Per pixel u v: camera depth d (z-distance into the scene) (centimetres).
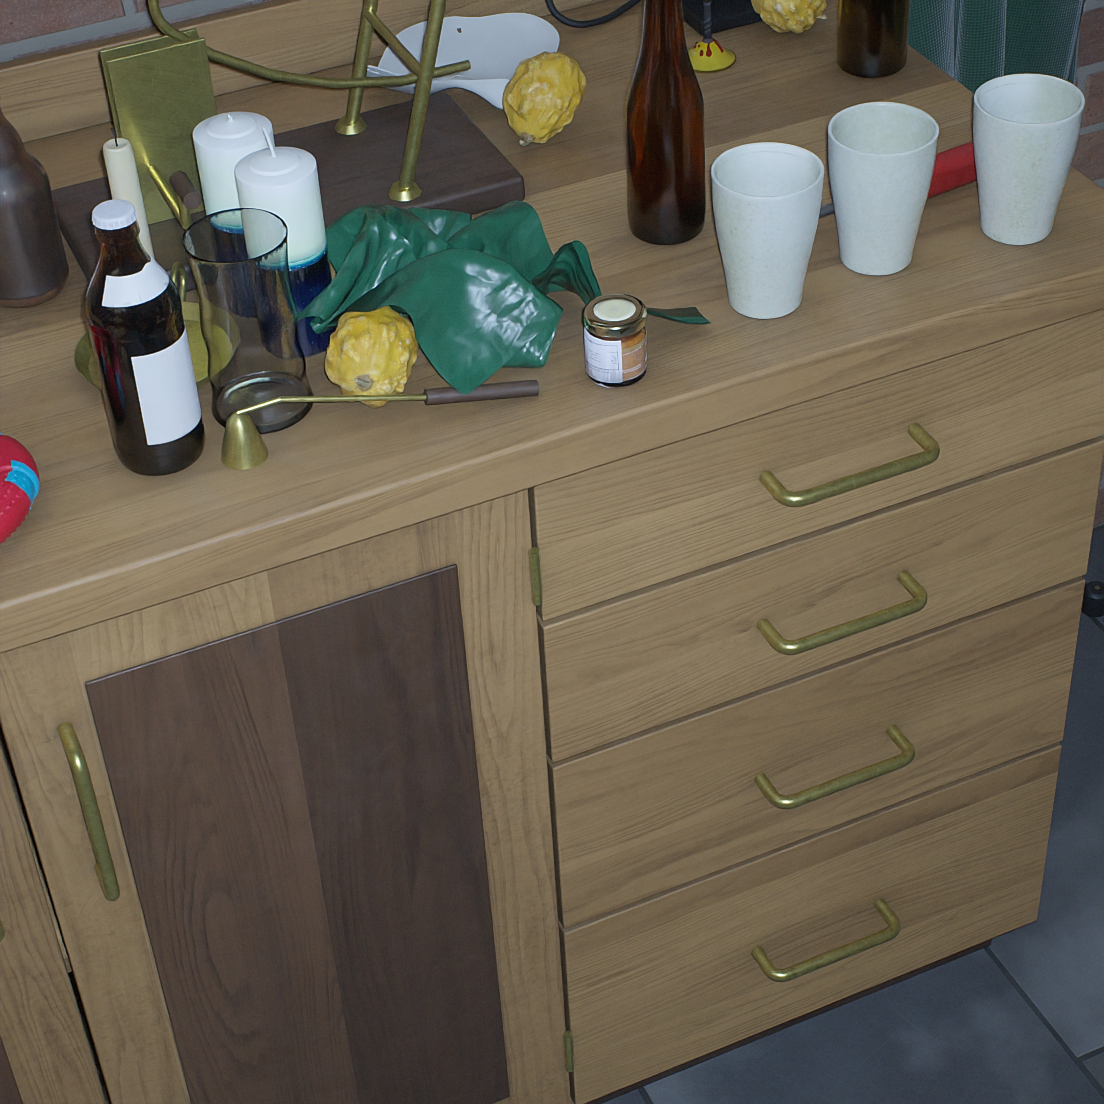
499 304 150.1
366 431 148.7
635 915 185.8
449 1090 188.6
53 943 158.8
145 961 163.9
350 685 155.8
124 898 159.1
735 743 178.1
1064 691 193.0
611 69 189.1
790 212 150.1
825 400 159.6
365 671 155.7
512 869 175.6
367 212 153.6
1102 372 170.6
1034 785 199.5
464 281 150.0
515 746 167.3
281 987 171.6
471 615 157.2
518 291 149.8
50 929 157.8
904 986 221.8
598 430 148.5
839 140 158.8
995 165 158.6
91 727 148.4
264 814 159.7
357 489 143.6
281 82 190.4
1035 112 162.4
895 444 165.5
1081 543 181.9
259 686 152.2
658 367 152.9
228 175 152.9
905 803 193.1
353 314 149.1
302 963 171.0
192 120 163.9
